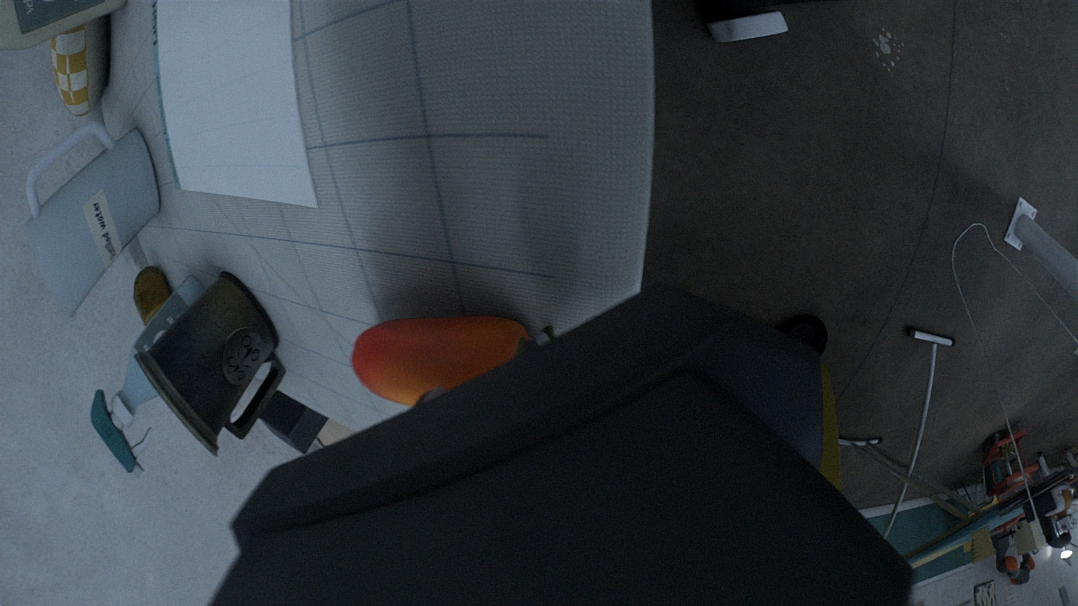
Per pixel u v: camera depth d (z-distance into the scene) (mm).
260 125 138
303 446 556
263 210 178
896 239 706
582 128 103
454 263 153
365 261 172
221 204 193
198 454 562
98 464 254
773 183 846
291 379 332
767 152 802
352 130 127
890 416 1080
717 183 921
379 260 168
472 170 124
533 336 164
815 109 655
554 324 155
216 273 263
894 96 463
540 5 81
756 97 724
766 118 746
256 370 256
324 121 128
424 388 142
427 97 111
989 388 566
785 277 996
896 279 773
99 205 146
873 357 981
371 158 133
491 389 56
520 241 136
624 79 90
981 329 540
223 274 248
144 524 330
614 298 138
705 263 1087
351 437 64
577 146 107
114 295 355
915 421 1005
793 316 1062
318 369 280
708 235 1028
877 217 716
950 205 489
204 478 566
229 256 230
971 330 590
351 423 334
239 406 708
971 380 660
